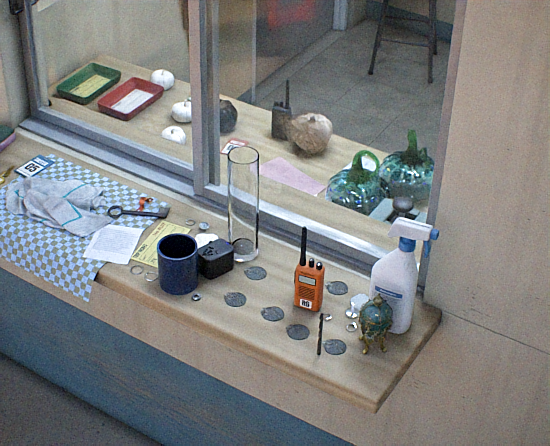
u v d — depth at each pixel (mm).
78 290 2155
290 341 1985
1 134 2499
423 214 2499
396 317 1976
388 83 4779
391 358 1952
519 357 2010
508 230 1854
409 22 5203
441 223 1937
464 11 1692
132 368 2867
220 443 2827
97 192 2330
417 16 5155
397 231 1871
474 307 2007
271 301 2077
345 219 2298
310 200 2353
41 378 3223
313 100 4635
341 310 2060
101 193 2338
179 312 2055
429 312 2059
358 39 5133
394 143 4365
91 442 3016
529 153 1736
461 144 1809
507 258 1891
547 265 1845
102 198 2324
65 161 2461
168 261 2028
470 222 1895
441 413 2236
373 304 1904
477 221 1884
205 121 2217
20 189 2348
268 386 2544
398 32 5212
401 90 4730
